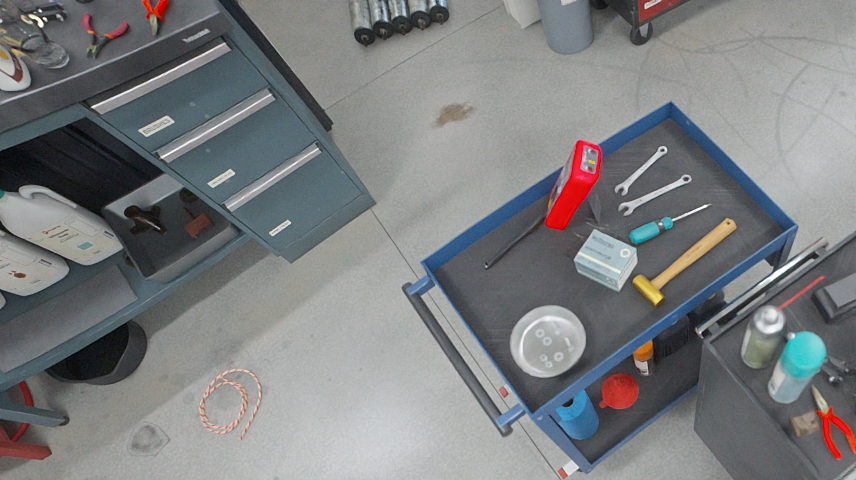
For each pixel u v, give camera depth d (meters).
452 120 2.319
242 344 2.086
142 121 1.442
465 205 2.217
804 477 1.128
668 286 1.249
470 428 2.007
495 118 2.319
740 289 2.127
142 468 1.973
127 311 1.911
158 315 2.118
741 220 1.288
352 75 2.389
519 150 2.277
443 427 2.008
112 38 1.314
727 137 2.289
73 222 1.816
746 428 1.268
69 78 1.287
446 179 2.248
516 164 2.260
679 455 1.986
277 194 1.853
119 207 1.957
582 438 1.835
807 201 2.217
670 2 2.234
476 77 2.375
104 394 2.041
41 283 1.910
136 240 1.970
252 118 1.602
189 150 1.537
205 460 1.980
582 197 1.141
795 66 2.385
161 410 2.026
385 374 2.054
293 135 1.726
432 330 1.191
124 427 2.010
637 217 1.289
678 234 1.279
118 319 1.907
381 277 2.146
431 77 2.379
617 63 2.386
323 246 2.182
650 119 1.318
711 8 2.469
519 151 2.276
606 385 1.865
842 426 1.084
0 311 1.909
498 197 2.224
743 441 1.372
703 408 1.513
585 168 1.085
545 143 2.284
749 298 1.226
